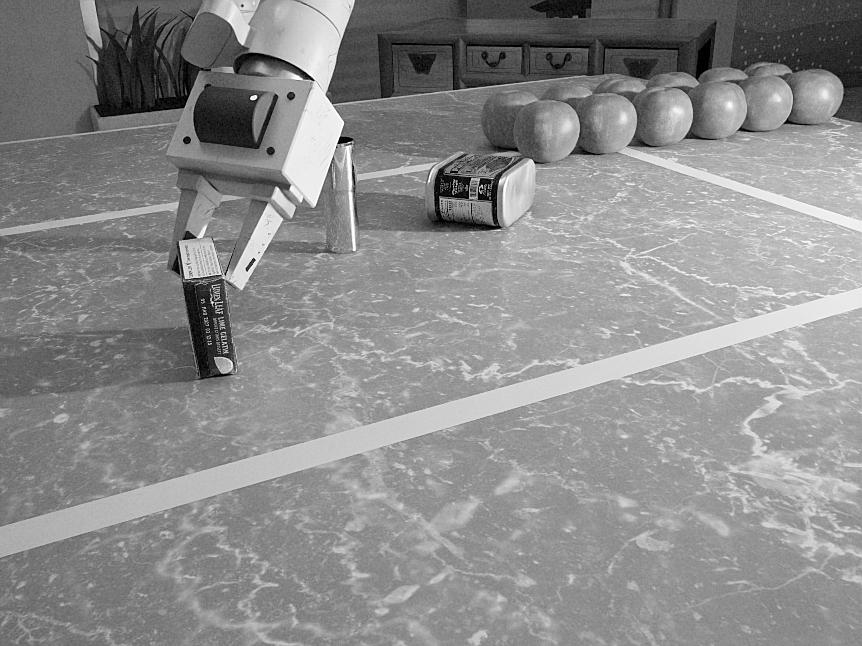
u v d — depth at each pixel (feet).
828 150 3.551
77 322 2.174
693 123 3.747
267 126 2.005
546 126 3.362
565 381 1.808
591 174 3.322
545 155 3.430
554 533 1.355
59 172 3.627
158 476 1.535
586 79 5.416
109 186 3.390
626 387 1.777
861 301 2.136
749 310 2.110
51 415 1.747
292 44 2.063
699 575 1.256
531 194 2.898
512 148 3.723
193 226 2.072
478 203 2.693
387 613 1.206
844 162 3.368
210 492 1.484
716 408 1.688
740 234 2.627
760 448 1.555
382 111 4.648
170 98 13.377
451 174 2.726
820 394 1.725
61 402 1.795
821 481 1.457
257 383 1.845
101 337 2.086
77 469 1.563
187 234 2.046
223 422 1.700
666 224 2.737
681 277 2.322
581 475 1.496
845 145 3.621
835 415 1.650
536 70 9.592
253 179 2.041
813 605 1.194
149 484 1.513
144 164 3.709
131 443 1.639
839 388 1.745
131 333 2.102
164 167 3.647
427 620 1.192
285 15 2.080
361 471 1.529
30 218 3.024
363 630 1.178
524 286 2.299
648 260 2.448
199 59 2.183
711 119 3.681
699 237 2.614
